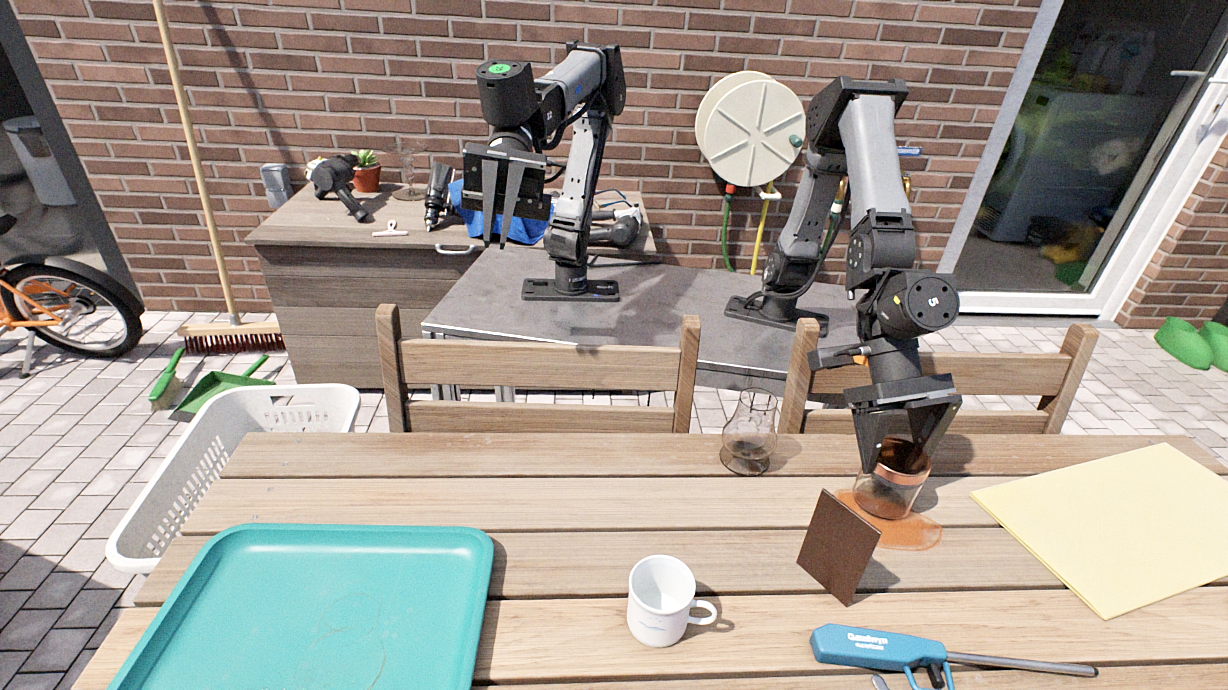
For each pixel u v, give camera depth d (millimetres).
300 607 601
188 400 1980
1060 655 606
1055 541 724
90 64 1940
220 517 692
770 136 1986
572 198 1056
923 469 704
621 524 716
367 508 715
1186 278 2654
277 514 700
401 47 1964
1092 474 826
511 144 749
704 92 2097
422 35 1948
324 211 1911
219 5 1869
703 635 603
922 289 624
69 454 1762
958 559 700
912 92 2138
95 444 1801
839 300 1194
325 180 1800
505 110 742
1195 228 2515
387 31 1936
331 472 760
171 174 2149
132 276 2360
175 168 2138
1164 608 660
